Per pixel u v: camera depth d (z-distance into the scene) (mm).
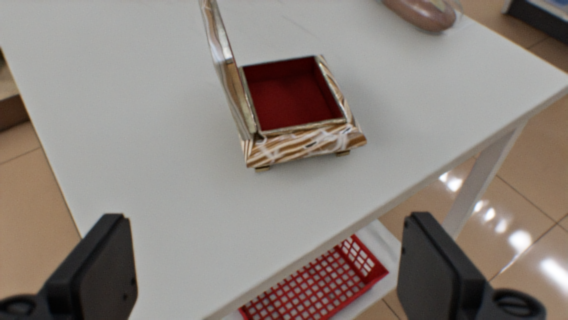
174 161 452
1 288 1139
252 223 403
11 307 89
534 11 1918
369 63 563
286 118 458
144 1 663
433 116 499
